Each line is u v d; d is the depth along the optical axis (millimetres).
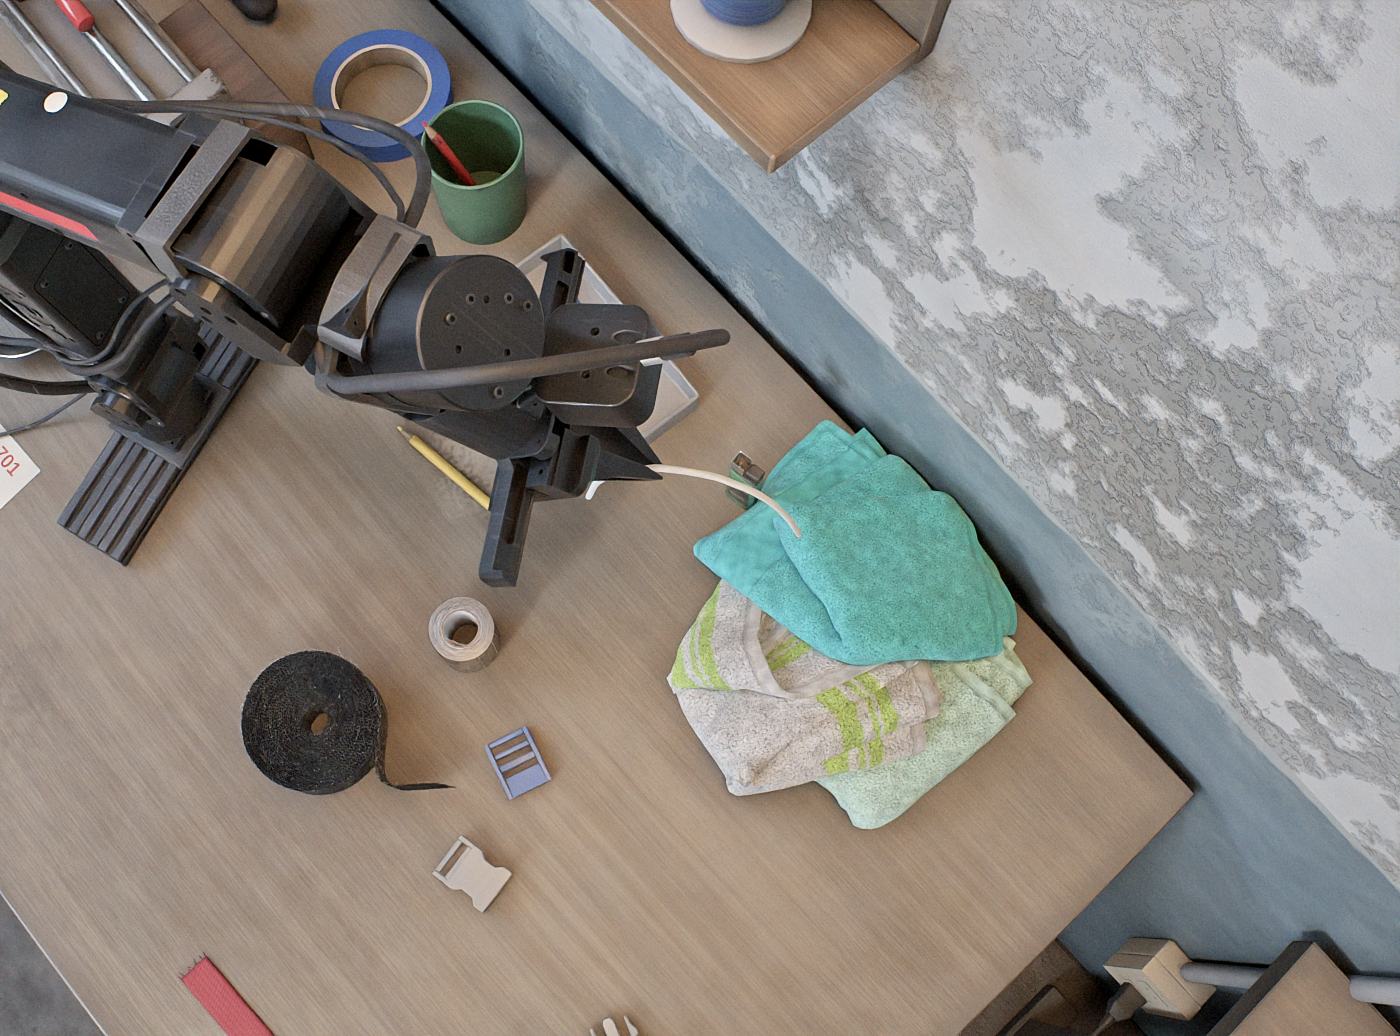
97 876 967
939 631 952
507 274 561
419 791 992
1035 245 712
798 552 967
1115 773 1009
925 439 1003
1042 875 987
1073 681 1027
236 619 1022
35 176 571
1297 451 643
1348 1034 977
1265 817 956
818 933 973
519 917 970
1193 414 697
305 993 950
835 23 644
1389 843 825
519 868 979
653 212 1130
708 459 1066
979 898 982
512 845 984
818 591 947
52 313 796
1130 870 1294
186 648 1015
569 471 667
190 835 978
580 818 990
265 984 951
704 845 988
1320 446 625
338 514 1046
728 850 987
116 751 992
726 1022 954
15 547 1031
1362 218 507
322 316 563
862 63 638
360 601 1029
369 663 1016
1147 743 1016
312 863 975
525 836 986
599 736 1007
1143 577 867
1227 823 1021
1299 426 629
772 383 1084
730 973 963
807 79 634
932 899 981
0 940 1682
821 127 634
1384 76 452
